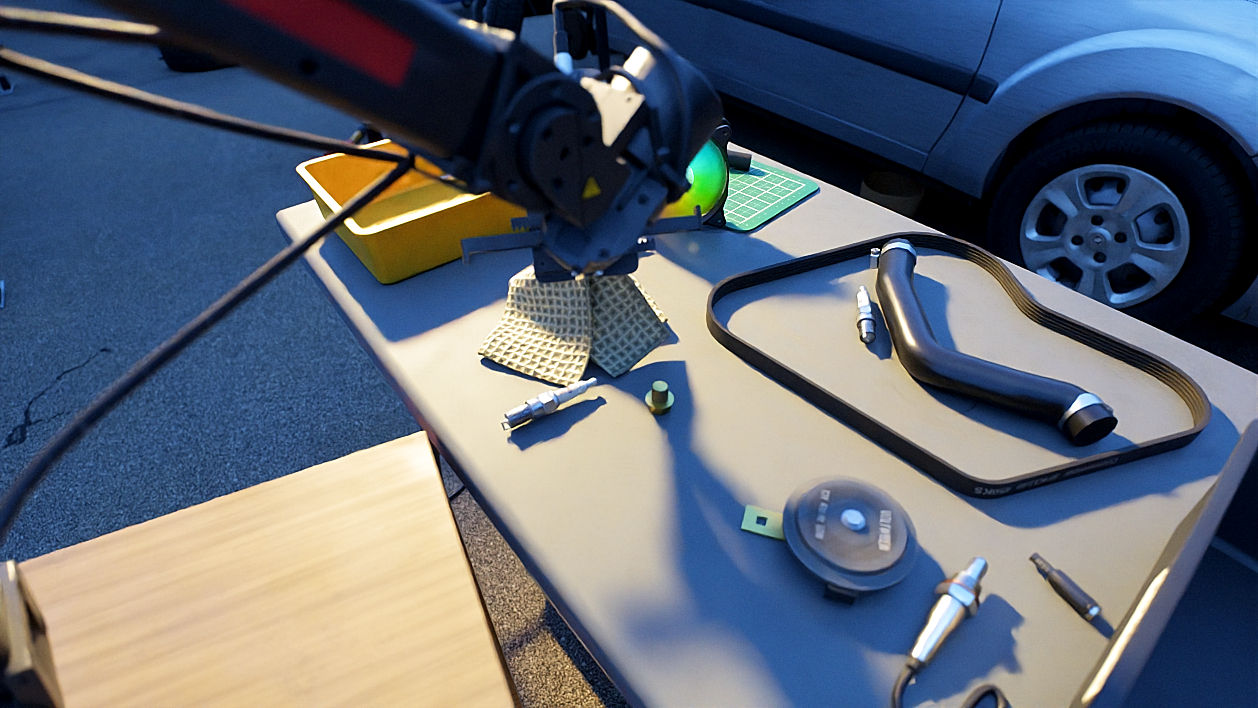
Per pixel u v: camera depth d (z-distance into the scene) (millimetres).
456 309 607
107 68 3944
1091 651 349
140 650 349
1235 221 1323
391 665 345
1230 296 1880
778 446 471
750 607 374
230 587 380
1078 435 455
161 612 367
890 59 1777
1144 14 1310
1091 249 1583
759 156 879
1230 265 1360
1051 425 484
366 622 364
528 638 1099
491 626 638
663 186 328
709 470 455
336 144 268
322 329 1780
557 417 496
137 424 1497
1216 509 305
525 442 476
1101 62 1387
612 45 2752
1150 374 528
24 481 195
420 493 436
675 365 542
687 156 314
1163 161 1379
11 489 194
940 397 510
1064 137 1529
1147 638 256
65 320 1827
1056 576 374
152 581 383
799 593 381
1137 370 532
